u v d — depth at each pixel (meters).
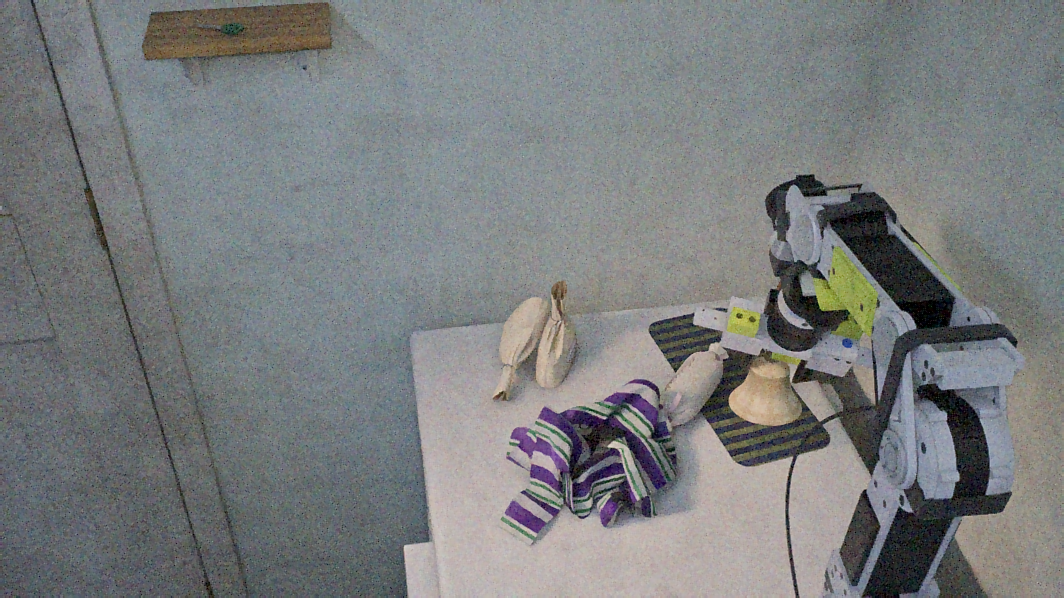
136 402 1.542
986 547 1.227
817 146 1.455
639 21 1.292
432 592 1.156
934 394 0.775
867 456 1.518
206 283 1.428
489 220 1.441
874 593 0.888
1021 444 1.138
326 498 1.734
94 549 1.728
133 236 1.345
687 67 1.343
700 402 1.320
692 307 1.524
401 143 1.343
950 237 1.239
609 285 1.549
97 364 1.487
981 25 1.135
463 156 1.370
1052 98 1.029
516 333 1.365
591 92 1.343
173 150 1.296
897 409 0.775
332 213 1.392
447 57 1.280
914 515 0.815
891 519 0.814
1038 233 1.072
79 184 1.307
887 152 1.370
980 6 1.133
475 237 1.455
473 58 1.286
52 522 1.673
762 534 1.201
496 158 1.381
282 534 1.772
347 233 1.415
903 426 0.757
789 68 1.369
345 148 1.334
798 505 1.235
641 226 1.491
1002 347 0.737
